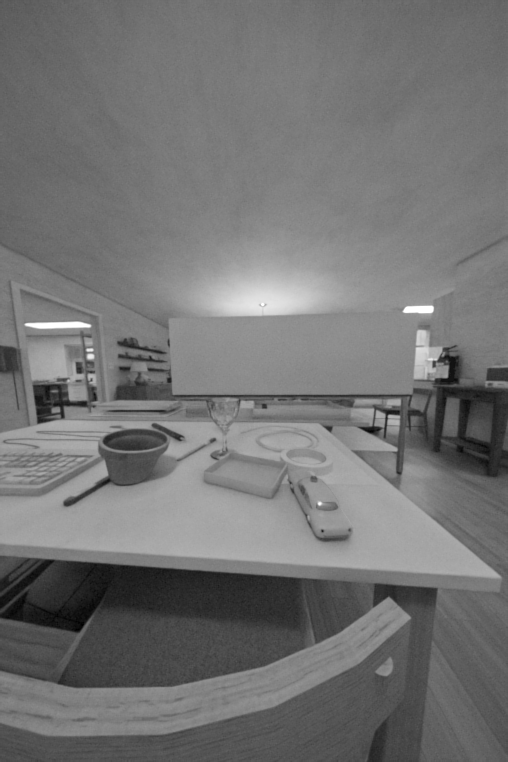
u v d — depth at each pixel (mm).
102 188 1172
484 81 754
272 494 306
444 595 694
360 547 222
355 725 136
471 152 996
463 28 637
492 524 1016
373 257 1892
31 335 5383
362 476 374
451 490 1312
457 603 670
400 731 248
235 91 775
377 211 1355
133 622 344
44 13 605
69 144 948
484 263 1777
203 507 291
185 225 1467
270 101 804
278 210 1340
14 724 109
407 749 250
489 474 1494
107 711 113
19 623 497
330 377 1466
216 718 110
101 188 1172
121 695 118
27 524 260
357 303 3130
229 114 843
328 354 1449
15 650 502
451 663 531
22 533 245
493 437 1462
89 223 1440
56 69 715
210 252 1794
